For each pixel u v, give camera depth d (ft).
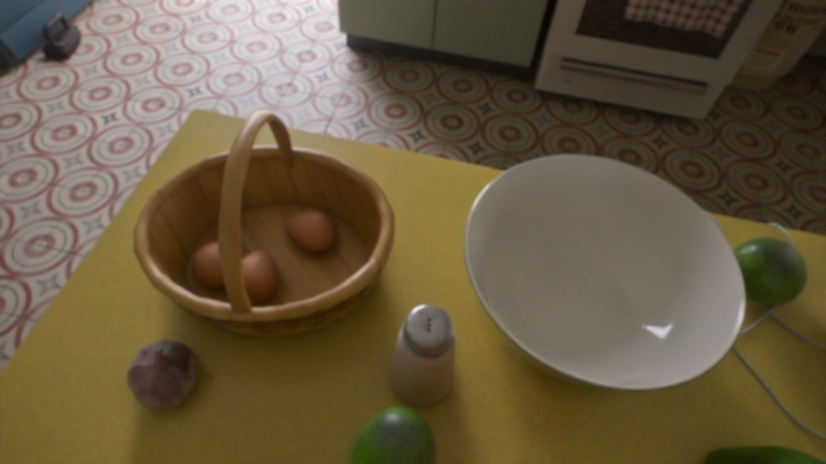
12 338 4.183
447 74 6.370
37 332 1.610
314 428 1.478
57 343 1.592
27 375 1.532
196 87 6.039
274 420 1.486
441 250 1.851
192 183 1.726
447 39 5.967
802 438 1.518
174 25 6.722
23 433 1.438
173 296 1.424
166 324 1.643
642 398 1.568
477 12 5.622
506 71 6.357
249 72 6.236
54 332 1.613
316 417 1.496
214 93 5.992
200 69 6.231
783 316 1.752
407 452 1.209
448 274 1.794
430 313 1.306
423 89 6.186
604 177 1.737
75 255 4.658
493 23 5.679
